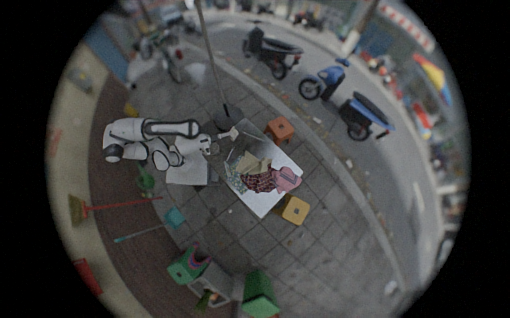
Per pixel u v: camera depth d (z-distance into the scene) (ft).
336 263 3.510
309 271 3.447
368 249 3.612
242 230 3.962
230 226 3.980
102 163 2.069
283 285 3.229
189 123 1.391
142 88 5.995
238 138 3.033
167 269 2.024
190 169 2.980
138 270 1.298
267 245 3.824
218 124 4.896
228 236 3.857
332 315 2.216
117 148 0.860
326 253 3.703
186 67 6.559
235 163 2.837
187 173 2.943
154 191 4.082
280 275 3.407
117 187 2.428
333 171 4.794
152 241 2.567
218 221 4.017
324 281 3.219
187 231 3.759
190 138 1.475
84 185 1.044
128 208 2.478
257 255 3.680
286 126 4.046
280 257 3.678
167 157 1.922
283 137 3.937
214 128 5.069
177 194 4.161
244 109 5.438
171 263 2.279
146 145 1.522
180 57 6.826
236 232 3.924
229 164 2.831
